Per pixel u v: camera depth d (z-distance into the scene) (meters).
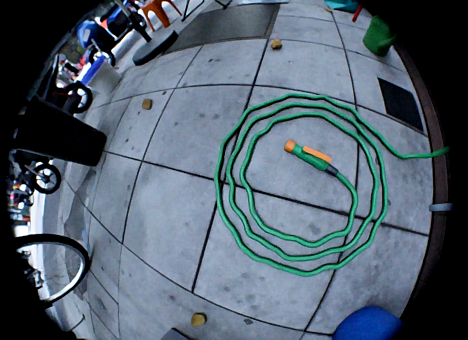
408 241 0.228
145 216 0.482
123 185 0.548
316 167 0.345
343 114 0.341
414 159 0.255
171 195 0.463
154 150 0.527
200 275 0.389
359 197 0.309
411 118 0.265
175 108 0.540
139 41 1.046
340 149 0.345
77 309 0.601
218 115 0.472
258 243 0.365
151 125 0.564
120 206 0.533
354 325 0.196
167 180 0.479
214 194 0.423
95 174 0.657
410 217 0.239
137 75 0.753
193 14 0.836
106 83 0.761
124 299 0.456
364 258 0.273
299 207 0.353
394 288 0.211
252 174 0.404
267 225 0.368
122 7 0.377
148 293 0.427
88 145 0.574
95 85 0.712
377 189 0.282
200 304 0.371
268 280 0.338
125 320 0.437
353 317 0.223
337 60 0.387
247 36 0.536
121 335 0.430
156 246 0.447
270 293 0.328
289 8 0.531
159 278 0.425
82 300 0.574
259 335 0.303
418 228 0.220
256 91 0.450
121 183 0.555
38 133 0.286
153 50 0.694
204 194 0.431
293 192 0.365
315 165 0.340
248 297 0.341
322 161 0.325
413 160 0.257
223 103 0.477
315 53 0.419
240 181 0.410
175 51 0.686
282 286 0.324
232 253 0.378
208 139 0.464
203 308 0.366
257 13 0.583
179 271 0.409
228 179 0.404
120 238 0.506
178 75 0.596
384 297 0.217
